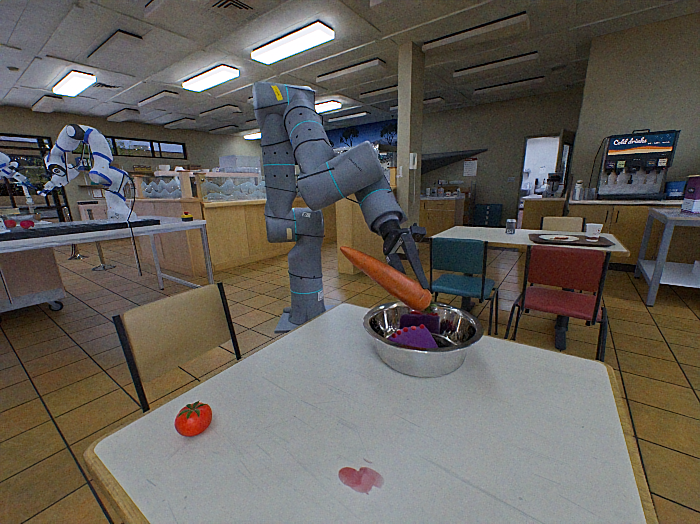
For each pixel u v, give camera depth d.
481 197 7.701
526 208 4.886
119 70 4.654
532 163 11.834
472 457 0.456
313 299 1.105
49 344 2.381
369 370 0.679
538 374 0.648
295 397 0.598
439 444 0.481
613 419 0.521
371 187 0.783
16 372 2.016
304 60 4.474
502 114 7.026
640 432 1.404
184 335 1.000
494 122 7.157
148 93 5.784
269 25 3.487
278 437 0.503
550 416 0.532
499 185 7.398
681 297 2.971
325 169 0.731
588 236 2.023
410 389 0.612
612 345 2.146
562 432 0.497
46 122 6.800
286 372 0.680
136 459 0.469
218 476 0.437
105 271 4.556
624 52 3.855
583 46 4.259
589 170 4.318
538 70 5.135
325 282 3.742
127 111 6.716
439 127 7.913
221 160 8.485
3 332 2.617
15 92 5.518
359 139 9.387
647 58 3.752
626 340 2.208
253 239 4.845
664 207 3.450
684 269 3.078
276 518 0.379
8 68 4.432
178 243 4.176
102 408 1.657
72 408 1.663
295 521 0.375
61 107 6.551
